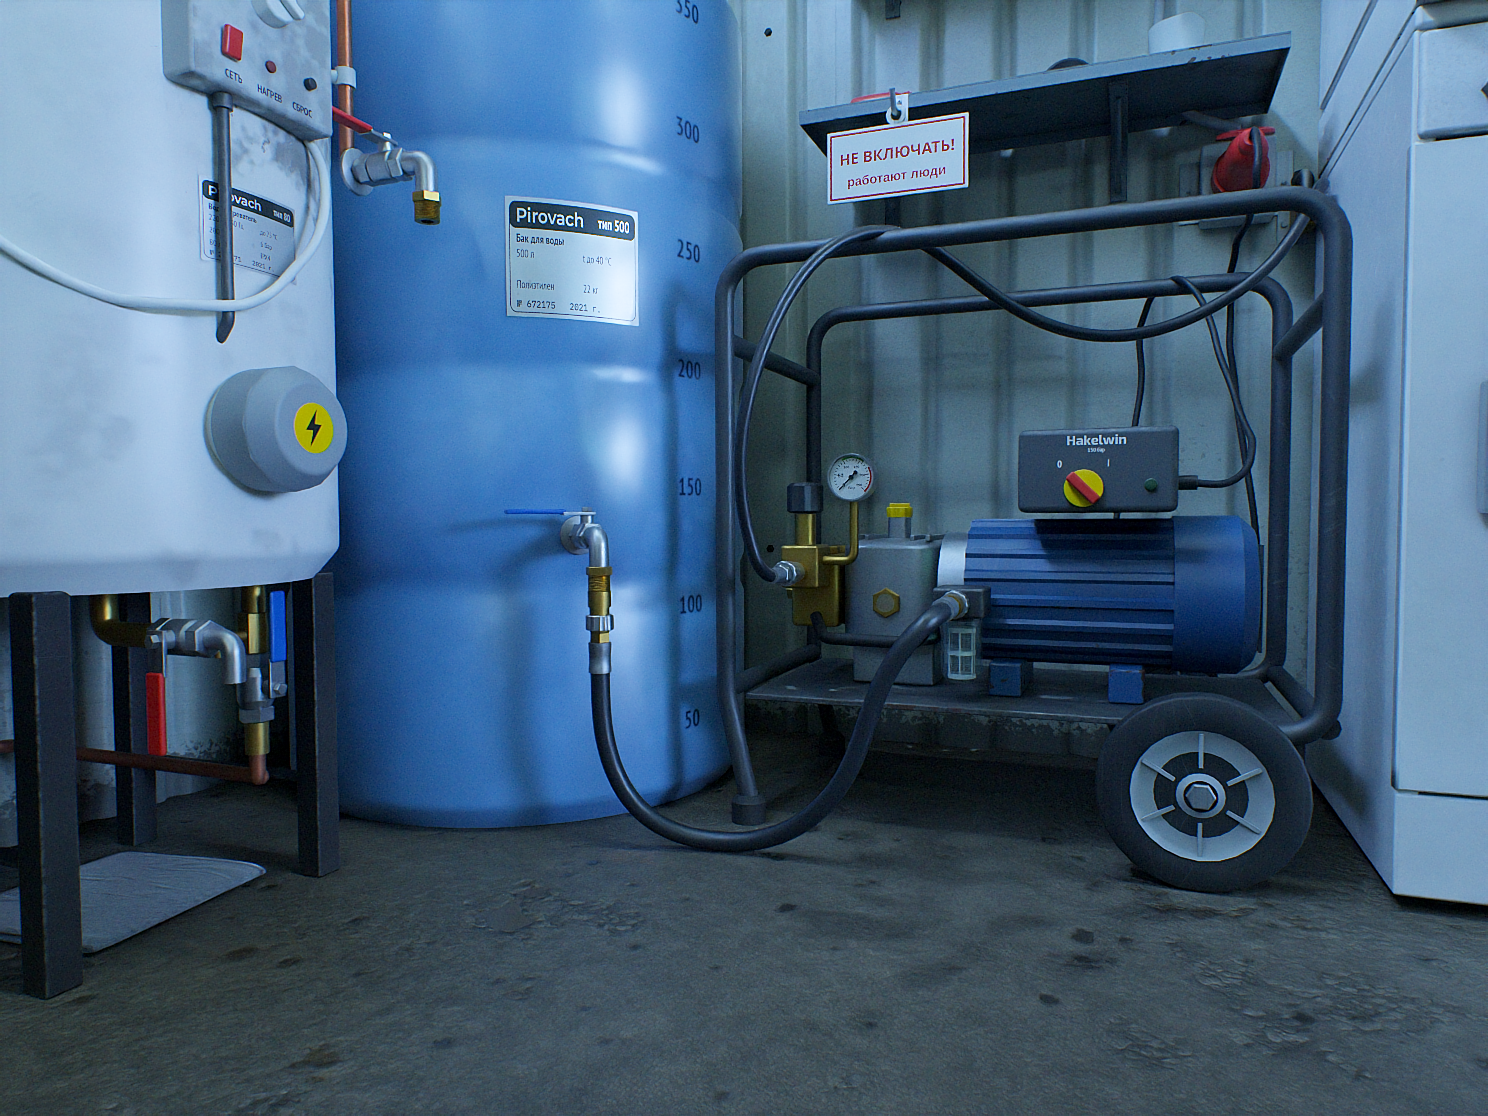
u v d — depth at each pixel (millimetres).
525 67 1142
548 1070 671
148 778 1148
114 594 864
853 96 1631
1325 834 1160
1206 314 1173
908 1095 640
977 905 953
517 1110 625
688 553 1283
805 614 1296
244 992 784
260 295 842
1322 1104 628
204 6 787
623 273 1198
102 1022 737
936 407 1611
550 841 1147
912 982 795
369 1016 744
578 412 1177
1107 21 1482
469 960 838
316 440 849
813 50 1650
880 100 1391
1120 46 1476
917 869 1051
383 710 1182
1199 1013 744
